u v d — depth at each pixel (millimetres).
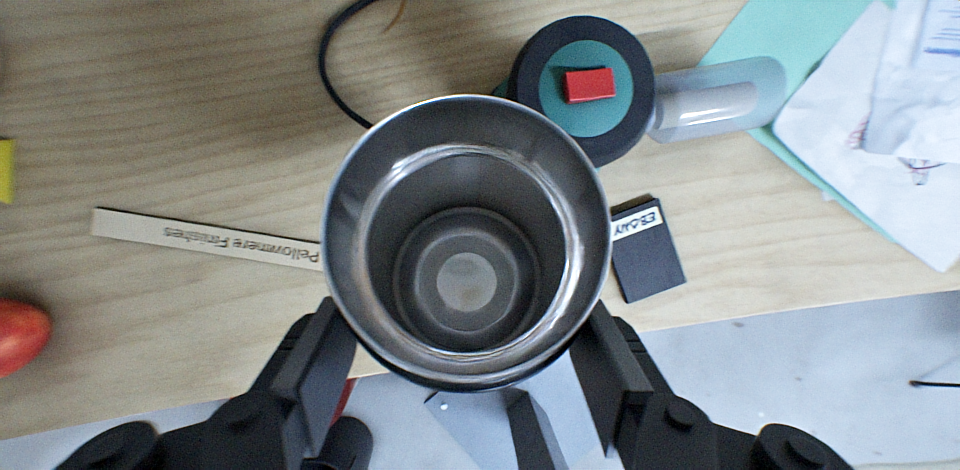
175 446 71
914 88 350
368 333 82
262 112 348
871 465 1314
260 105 348
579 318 82
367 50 346
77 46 343
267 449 65
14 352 321
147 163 350
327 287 358
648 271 352
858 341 1291
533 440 1035
